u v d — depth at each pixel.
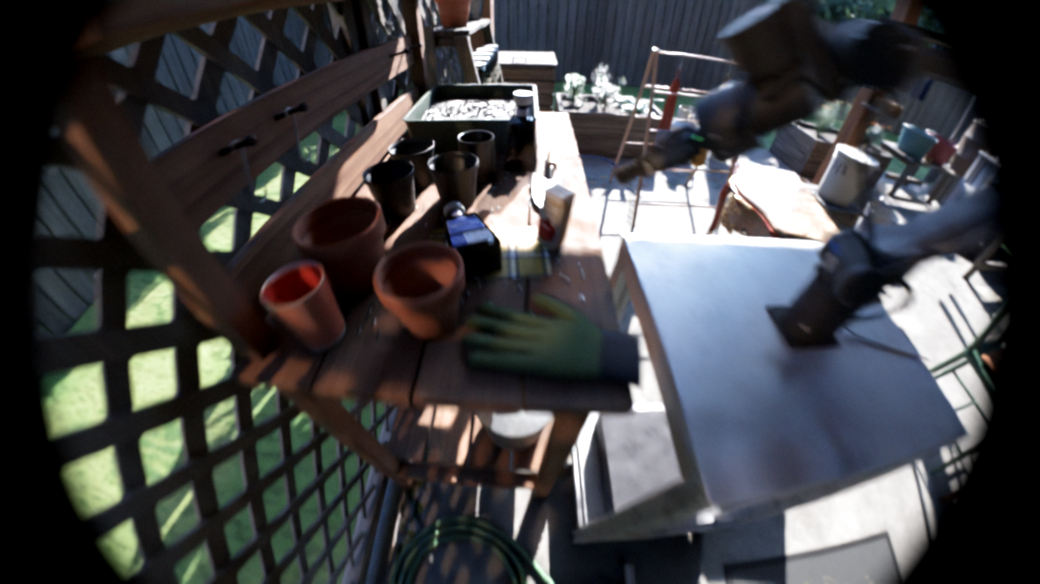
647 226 2.107
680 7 4.146
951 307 1.541
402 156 0.641
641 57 4.741
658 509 0.381
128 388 0.265
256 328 0.381
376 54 0.701
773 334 0.404
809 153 2.659
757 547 0.835
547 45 4.732
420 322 0.378
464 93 1.057
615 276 0.604
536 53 2.741
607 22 4.423
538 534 0.920
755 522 0.893
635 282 0.505
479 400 0.366
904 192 2.803
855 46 0.183
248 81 0.410
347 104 0.608
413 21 0.867
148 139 1.896
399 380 0.383
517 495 1.007
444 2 1.040
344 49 0.655
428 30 1.020
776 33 0.207
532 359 0.390
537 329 0.423
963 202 0.223
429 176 0.706
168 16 0.135
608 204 2.296
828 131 2.960
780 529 0.863
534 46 4.754
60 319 1.327
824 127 2.636
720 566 0.811
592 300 0.477
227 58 0.363
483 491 1.015
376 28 0.800
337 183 0.603
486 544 0.883
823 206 1.924
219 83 0.366
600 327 0.442
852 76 0.198
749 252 0.531
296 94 0.455
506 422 0.776
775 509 0.588
